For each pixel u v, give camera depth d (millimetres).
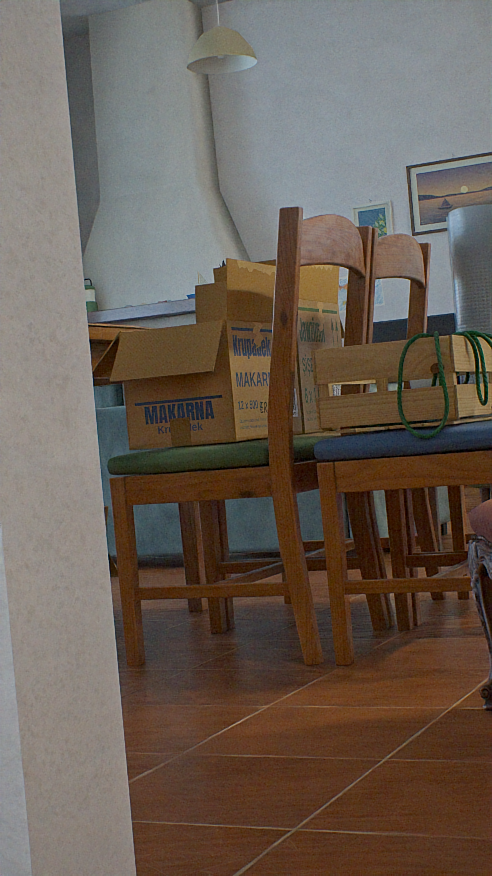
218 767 2002
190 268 8148
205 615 3639
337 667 2718
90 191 8883
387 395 2685
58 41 1155
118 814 1152
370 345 2694
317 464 2730
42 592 1074
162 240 8252
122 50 8370
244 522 4806
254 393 2975
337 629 2730
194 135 8243
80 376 1148
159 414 2951
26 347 1079
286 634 3195
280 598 3855
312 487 2903
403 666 2668
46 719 1066
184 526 3731
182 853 1610
